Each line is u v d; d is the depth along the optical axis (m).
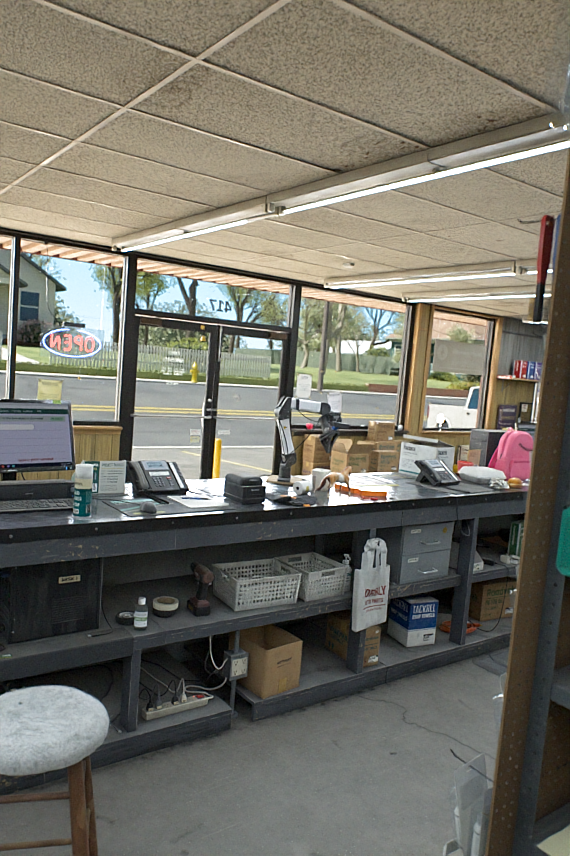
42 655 2.472
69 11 1.992
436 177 3.023
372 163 3.219
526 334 10.233
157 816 2.386
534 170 3.111
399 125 2.700
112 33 2.114
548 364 1.217
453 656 3.877
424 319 8.898
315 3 1.848
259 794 2.554
